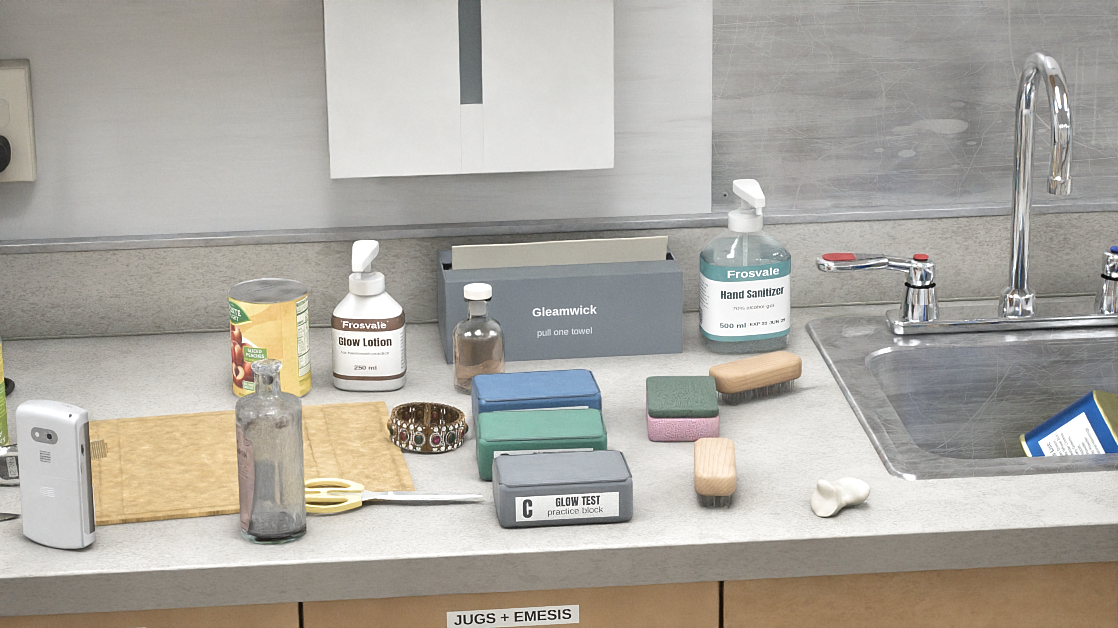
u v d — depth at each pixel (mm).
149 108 2876
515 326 2826
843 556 2415
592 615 2446
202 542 2407
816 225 2965
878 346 2861
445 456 2591
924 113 2958
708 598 2452
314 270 2926
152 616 2406
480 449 2521
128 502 2481
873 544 2414
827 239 2971
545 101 2796
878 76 2940
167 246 2902
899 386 2868
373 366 2745
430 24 2760
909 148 2968
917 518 2440
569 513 2426
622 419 2677
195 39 2859
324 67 2881
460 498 2477
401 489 2505
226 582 2366
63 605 2358
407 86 2777
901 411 2875
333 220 2932
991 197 2994
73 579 2352
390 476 2534
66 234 2908
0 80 2811
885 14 2920
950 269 2995
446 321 2816
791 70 2929
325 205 2926
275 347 2713
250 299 2709
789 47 2921
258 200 2917
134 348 2888
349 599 2419
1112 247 2909
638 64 2912
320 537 2414
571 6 2769
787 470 2549
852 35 2924
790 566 2413
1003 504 2468
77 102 2867
